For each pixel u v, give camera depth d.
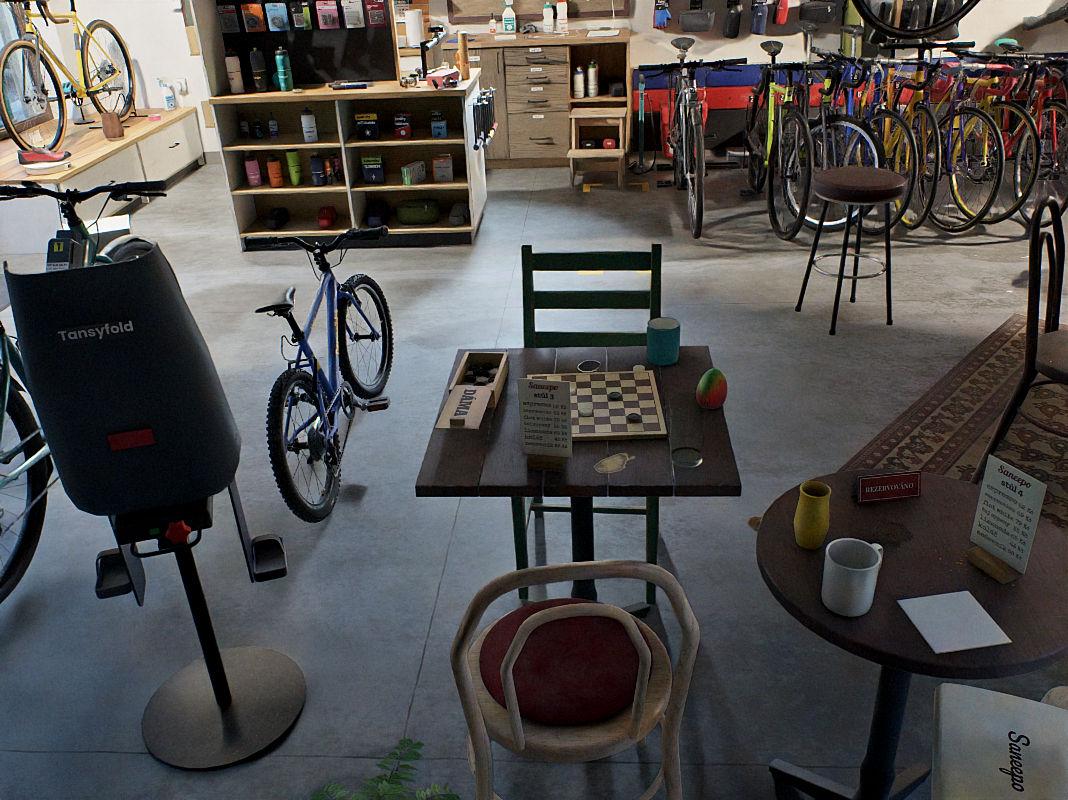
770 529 1.671
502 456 1.931
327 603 2.680
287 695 2.354
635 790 2.075
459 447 1.970
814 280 4.702
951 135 5.686
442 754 2.186
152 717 2.310
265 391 3.885
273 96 5.039
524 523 2.531
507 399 2.150
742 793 2.055
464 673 1.496
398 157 5.493
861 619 1.456
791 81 5.085
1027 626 1.426
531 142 6.758
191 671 2.444
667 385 2.176
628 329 4.275
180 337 1.704
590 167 6.489
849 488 1.773
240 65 5.296
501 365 2.204
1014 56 5.077
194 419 1.798
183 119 7.068
